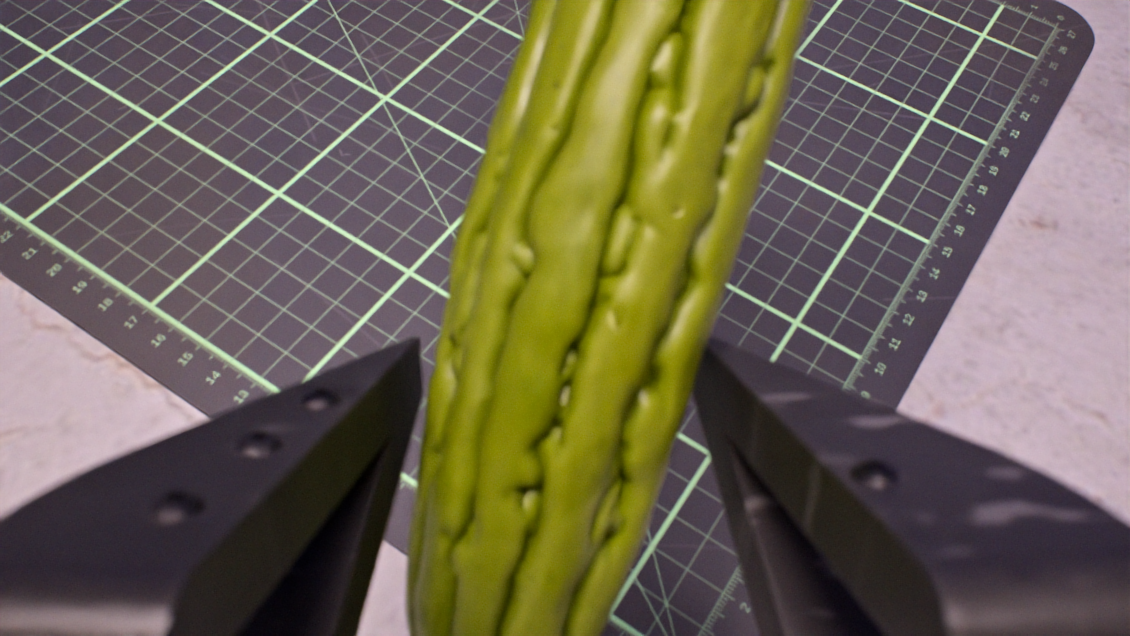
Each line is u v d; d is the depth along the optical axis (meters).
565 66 0.118
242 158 0.302
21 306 0.271
